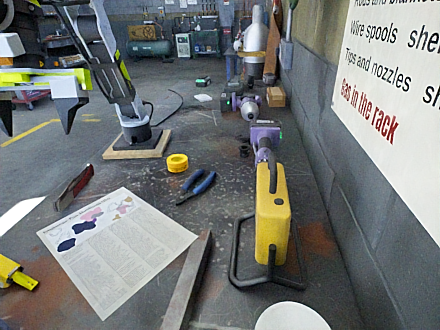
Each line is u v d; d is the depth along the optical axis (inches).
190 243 20.16
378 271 13.69
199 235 21.06
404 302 11.23
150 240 20.69
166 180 28.24
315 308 15.62
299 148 33.95
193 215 23.18
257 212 14.38
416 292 10.44
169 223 22.32
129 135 33.31
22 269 17.28
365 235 15.60
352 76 17.41
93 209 24.24
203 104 51.79
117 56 26.09
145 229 21.78
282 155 32.42
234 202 24.59
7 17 13.25
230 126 41.26
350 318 15.06
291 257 18.92
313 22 31.12
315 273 17.71
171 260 18.94
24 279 17.23
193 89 62.46
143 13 327.95
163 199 25.33
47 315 15.70
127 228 21.94
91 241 20.78
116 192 26.49
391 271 12.34
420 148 10.08
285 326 11.56
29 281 17.31
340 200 19.89
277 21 65.82
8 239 21.27
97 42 25.36
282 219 13.99
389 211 12.89
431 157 9.44
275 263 15.87
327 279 17.29
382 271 13.46
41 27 258.68
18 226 22.58
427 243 9.85
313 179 27.61
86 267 18.62
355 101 16.78
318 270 17.90
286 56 48.12
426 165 9.70
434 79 9.38
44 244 20.69
